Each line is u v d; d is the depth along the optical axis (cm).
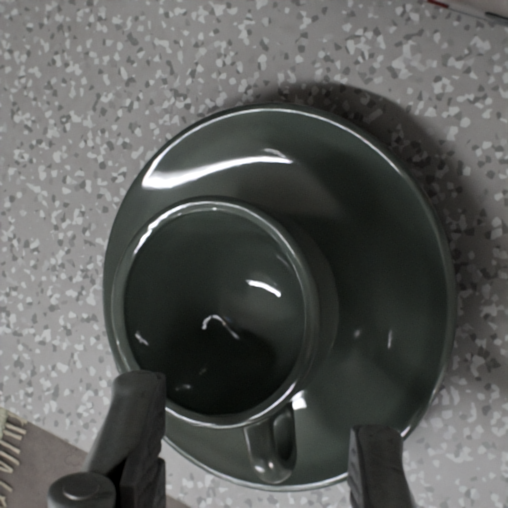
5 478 155.3
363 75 36.6
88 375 41.5
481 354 35.5
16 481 154.5
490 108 35.0
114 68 40.4
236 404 33.6
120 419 28.1
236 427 32.8
